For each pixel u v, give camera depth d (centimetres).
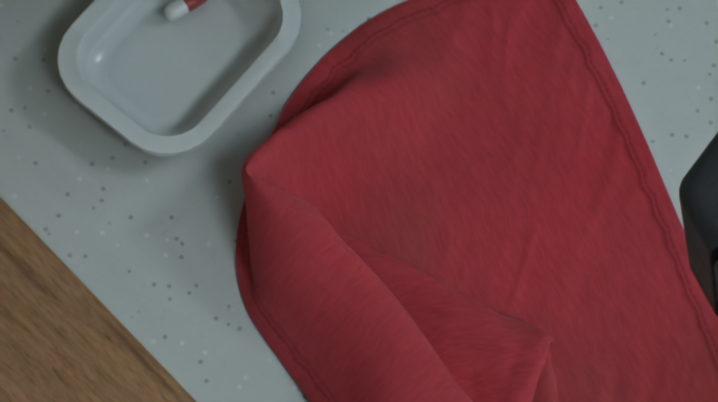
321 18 88.4
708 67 88.5
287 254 81.9
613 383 83.7
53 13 87.9
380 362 81.2
